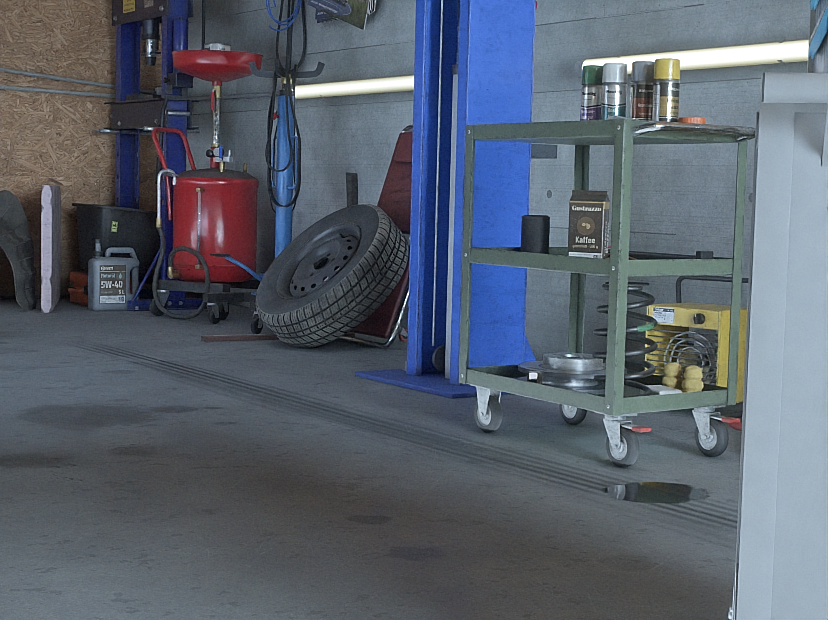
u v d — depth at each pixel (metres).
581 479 3.166
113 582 2.265
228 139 7.466
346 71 6.476
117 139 7.523
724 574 2.404
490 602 2.207
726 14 4.558
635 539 2.631
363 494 2.956
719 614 2.174
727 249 4.581
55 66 7.476
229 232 6.630
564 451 3.501
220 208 6.604
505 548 2.541
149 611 2.117
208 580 2.289
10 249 6.739
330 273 5.508
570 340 3.950
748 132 3.323
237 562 2.402
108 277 6.931
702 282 4.676
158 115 7.056
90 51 7.576
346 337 5.837
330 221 5.788
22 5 7.352
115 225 7.092
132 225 7.142
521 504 2.900
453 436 3.674
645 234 4.892
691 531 2.704
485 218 4.502
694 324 4.076
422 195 4.658
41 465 3.171
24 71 7.365
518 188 4.566
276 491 2.964
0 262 7.402
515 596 2.243
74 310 6.918
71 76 7.529
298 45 6.830
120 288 6.969
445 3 4.701
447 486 3.056
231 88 7.422
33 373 4.657
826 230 1.390
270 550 2.486
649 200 4.871
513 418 3.987
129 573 2.319
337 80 6.543
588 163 3.899
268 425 3.770
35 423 3.711
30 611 2.102
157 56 7.790
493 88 4.476
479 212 4.487
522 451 3.487
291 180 6.293
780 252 1.399
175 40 6.938
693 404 3.402
